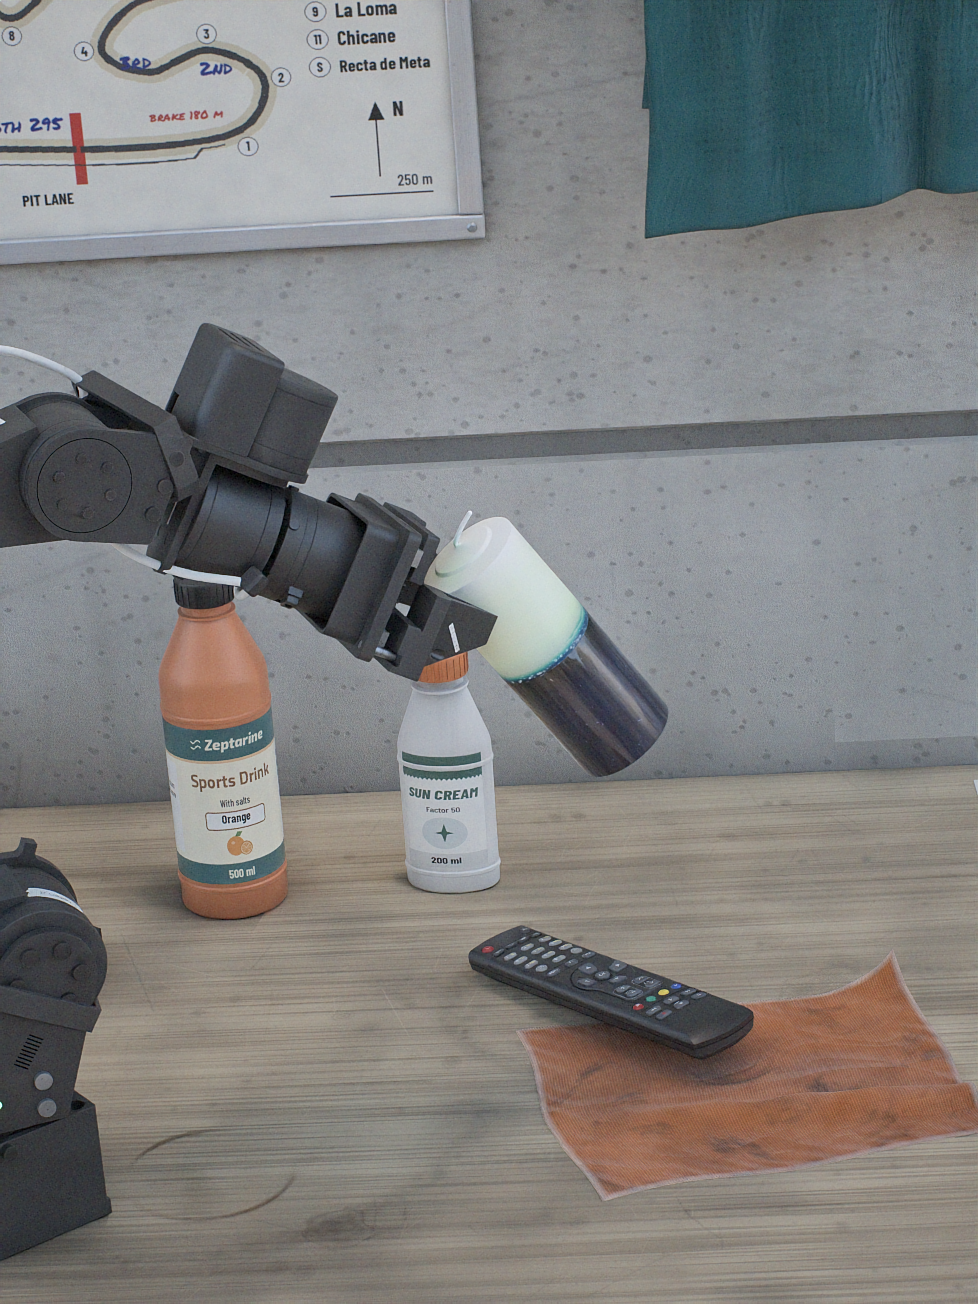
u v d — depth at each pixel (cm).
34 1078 164.2
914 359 206.7
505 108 201.3
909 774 215.9
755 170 192.8
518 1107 177.7
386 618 160.9
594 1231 165.4
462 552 165.6
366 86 200.4
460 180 201.9
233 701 196.3
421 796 201.0
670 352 207.0
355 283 205.8
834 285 205.0
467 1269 162.8
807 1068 179.6
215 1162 174.2
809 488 210.2
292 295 206.2
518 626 165.7
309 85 200.4
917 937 193.7
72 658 216.1
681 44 191.2
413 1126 176.5
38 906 162.9
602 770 170.8
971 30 189.9
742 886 201.7
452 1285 161.5
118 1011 191.2
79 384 161.7
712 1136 173.3
